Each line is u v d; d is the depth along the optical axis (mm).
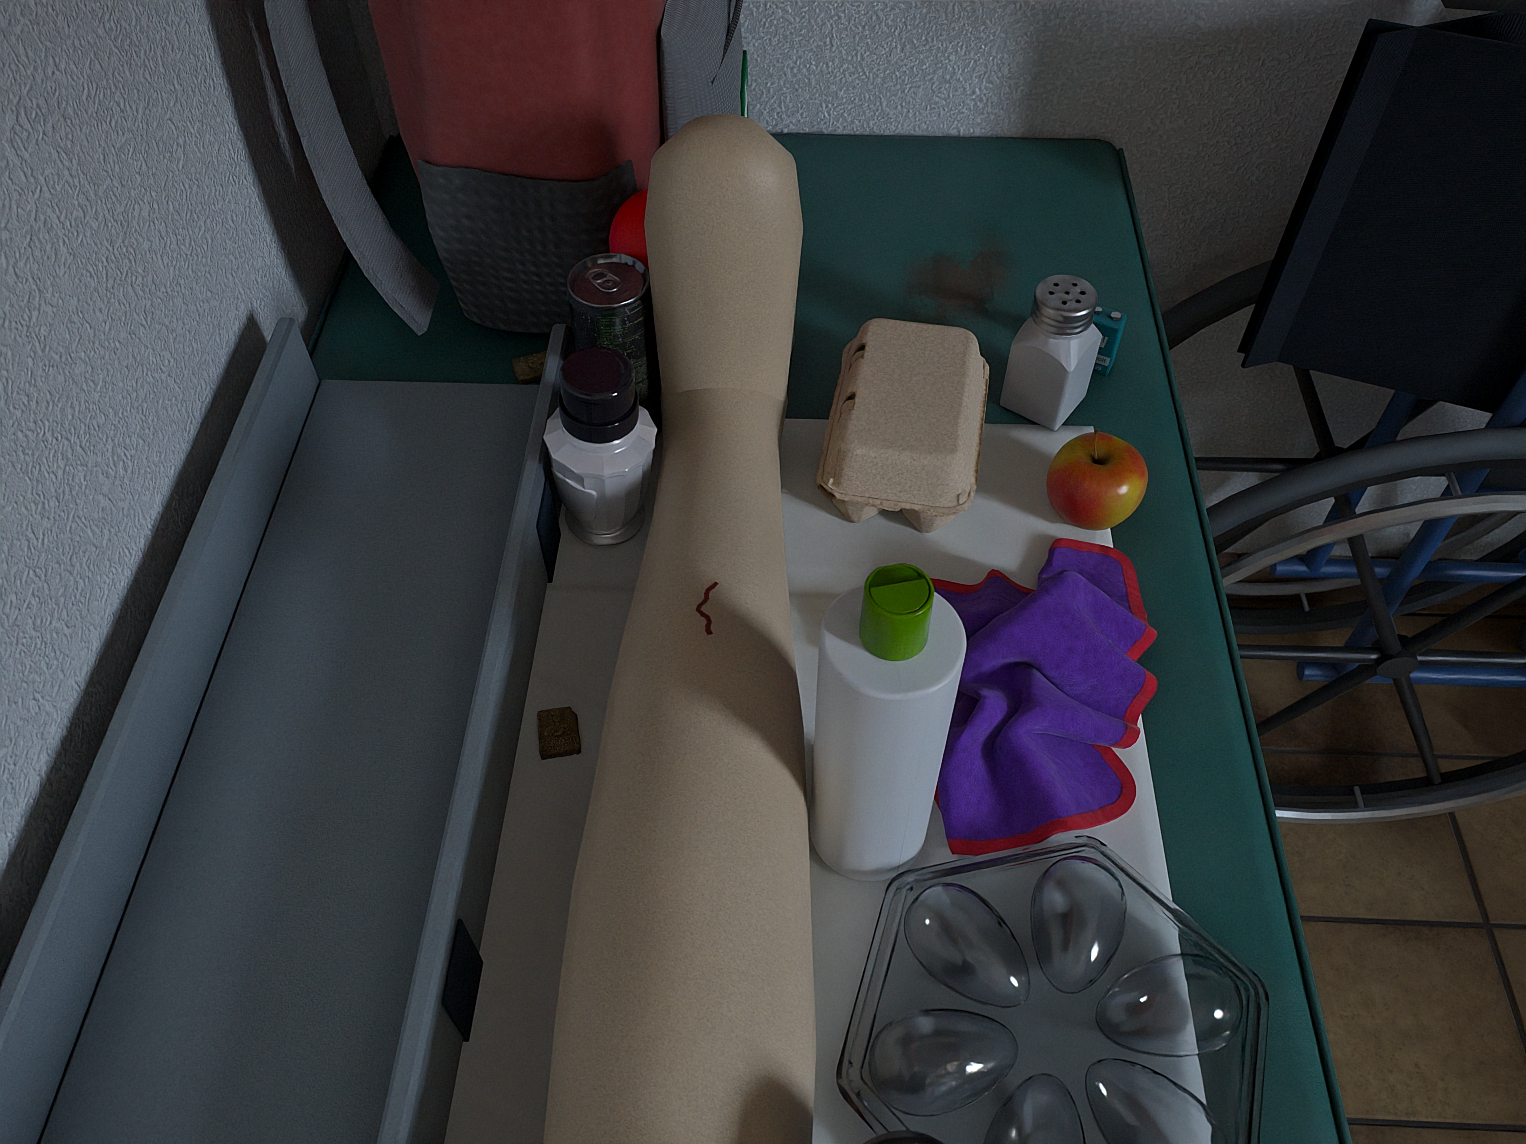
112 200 684
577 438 721
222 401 819
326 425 845
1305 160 1092
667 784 571
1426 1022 1260
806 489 823
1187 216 1143
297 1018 602
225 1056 591
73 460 654
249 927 630
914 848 639
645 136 799
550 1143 504
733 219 688
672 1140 475
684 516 705
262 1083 584
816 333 918
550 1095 519
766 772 588
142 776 652
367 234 845
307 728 700
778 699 625
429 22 715
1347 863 1365
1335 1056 1241
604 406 700
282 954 621
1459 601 1566
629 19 739
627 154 796
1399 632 1551
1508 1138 1193
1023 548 791
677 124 810
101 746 631
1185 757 701
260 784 679
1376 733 1463
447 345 914
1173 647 746
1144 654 743
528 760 702
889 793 573
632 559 789
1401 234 917
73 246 649
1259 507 992
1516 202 869
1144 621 743
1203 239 1162
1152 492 821
